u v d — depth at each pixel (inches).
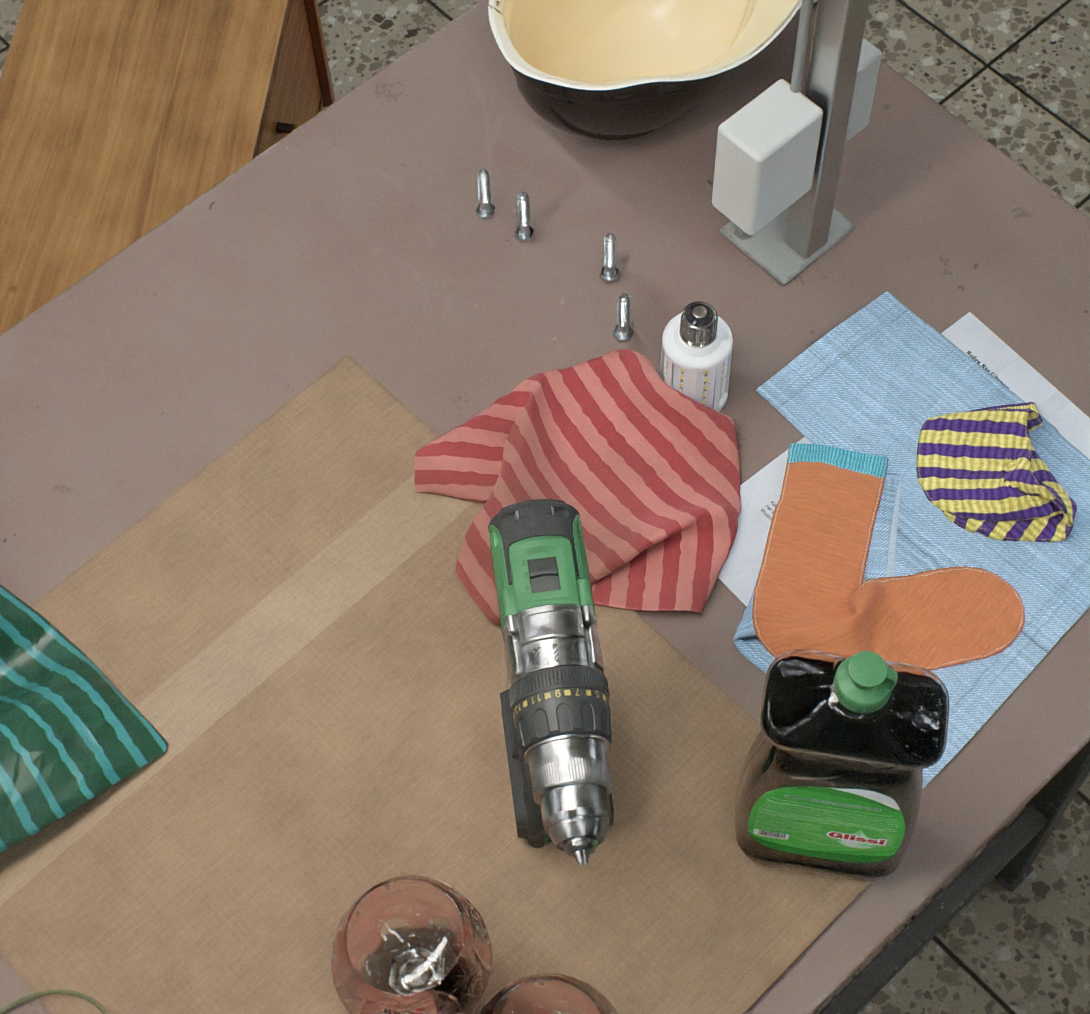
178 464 56.78
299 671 53.35
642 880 50.41
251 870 50.68
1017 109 109.15
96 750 51.30
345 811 51.41
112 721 51.93
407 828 51.17
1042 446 56.48
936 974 85.99
